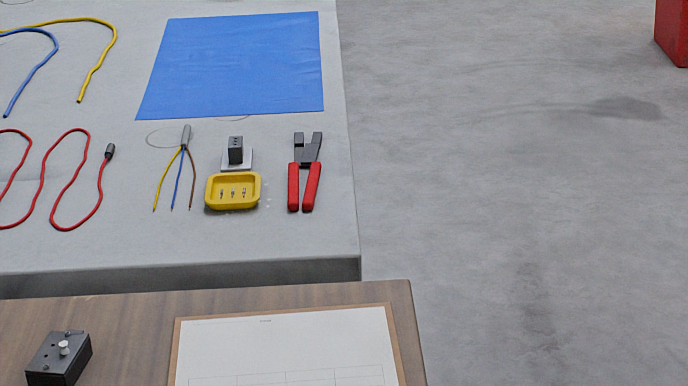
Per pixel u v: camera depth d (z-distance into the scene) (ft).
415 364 3.218
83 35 5.843
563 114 11.425
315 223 3.974
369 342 3.304
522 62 12.746
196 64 5.401
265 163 4.418
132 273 3.775
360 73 12.622
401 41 13.497
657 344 7.871
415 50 13.209
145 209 4.112
